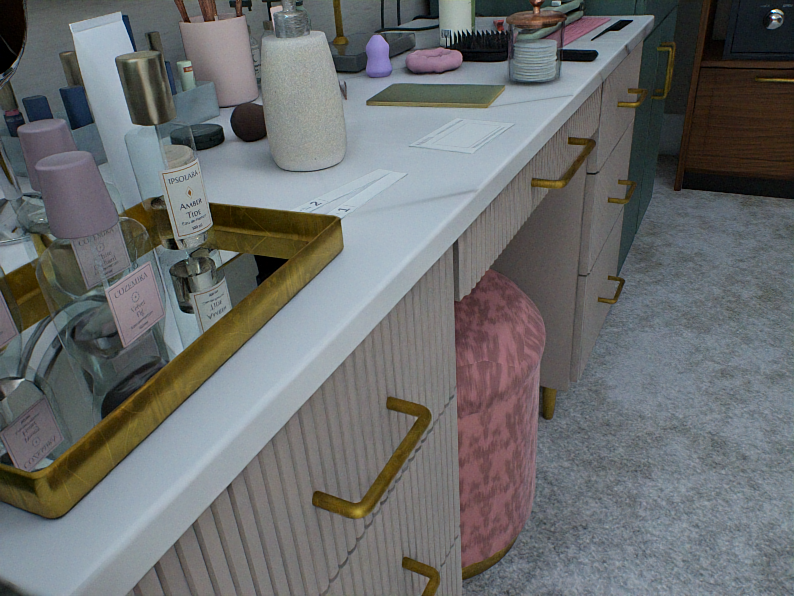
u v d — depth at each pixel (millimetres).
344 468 437
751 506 1177
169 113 407
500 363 889
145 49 873
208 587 324
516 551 1130
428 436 576
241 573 348
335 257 453
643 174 1860
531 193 742
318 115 587
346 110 804
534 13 827
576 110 818
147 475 282
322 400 395
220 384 335
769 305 1740
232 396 326
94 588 243
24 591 237
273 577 381
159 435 304
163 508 269
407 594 599
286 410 339
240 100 861
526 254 1209
